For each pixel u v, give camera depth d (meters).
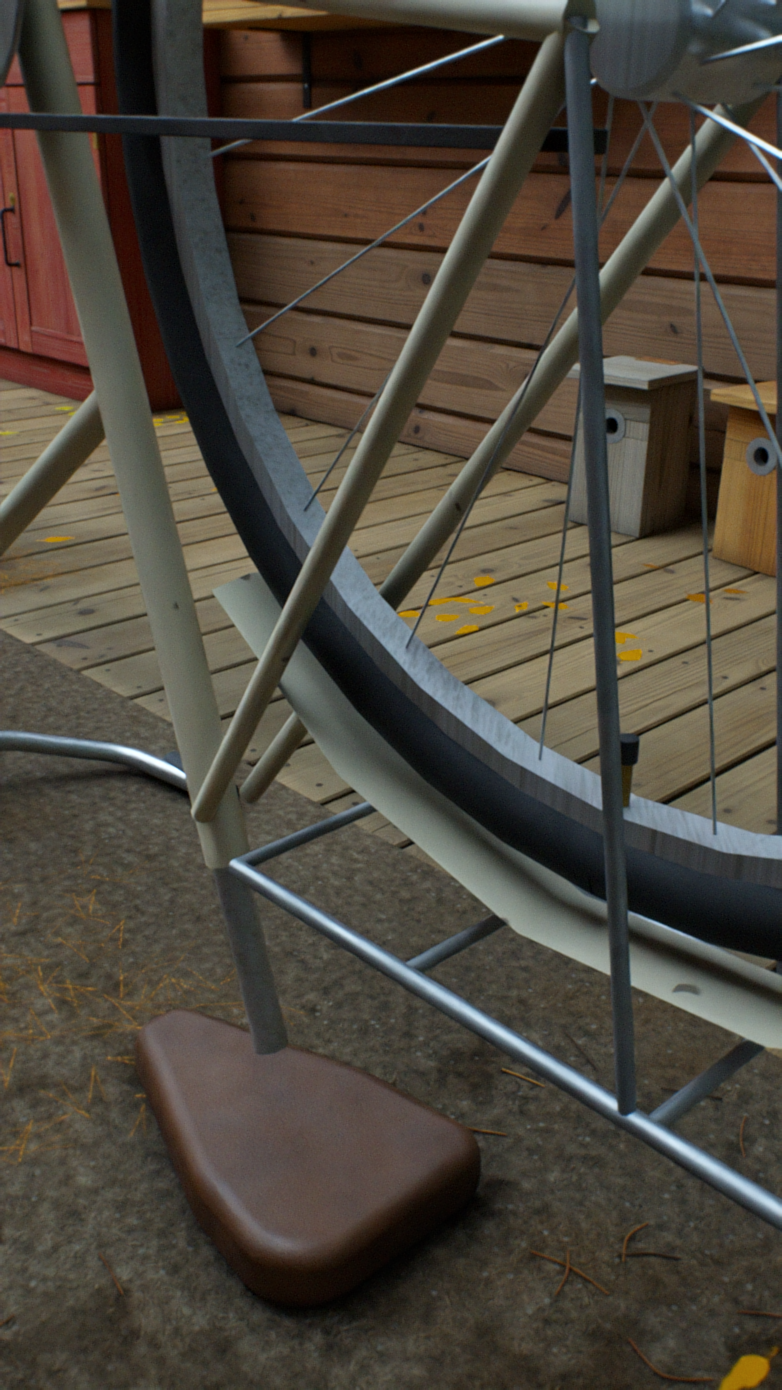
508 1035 0.553
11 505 0.868
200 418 0.670
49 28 0.708
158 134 0.584
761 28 0.428
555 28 0.397
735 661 1.721
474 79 2.495
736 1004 0.521
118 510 2.341
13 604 1.873
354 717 0.676
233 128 0.546
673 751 1.463
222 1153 0.807
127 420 0.744
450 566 2.074
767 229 2.126
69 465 0.810
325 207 2.872
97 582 1.970
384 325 2.861
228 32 2.950
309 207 2.910
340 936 0.622
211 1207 0.780
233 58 2.962
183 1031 0.915
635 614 1.883
